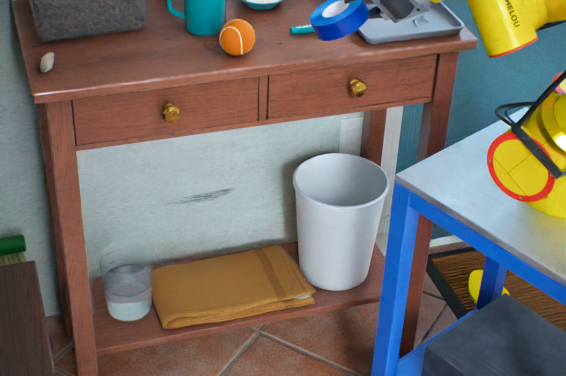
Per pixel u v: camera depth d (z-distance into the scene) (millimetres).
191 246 2496
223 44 1787
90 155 2256
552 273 1567
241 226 2508
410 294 2280
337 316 2515
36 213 2300
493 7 1510
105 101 1764
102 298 2278
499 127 1910
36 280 1897
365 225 2213
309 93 1888
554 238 1632
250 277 2322
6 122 2145
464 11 2555
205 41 1856
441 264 2679
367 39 1862
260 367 2362
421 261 2230
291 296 2271
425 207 1744
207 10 1842
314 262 2289
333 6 1699
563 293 1567
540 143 1485
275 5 1965
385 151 2494
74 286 1970
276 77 1845
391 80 1929
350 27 1645
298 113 1906
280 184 2470
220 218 2473
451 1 2525
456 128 2769
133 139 1829
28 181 2245
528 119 1514
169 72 1756
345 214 2171
